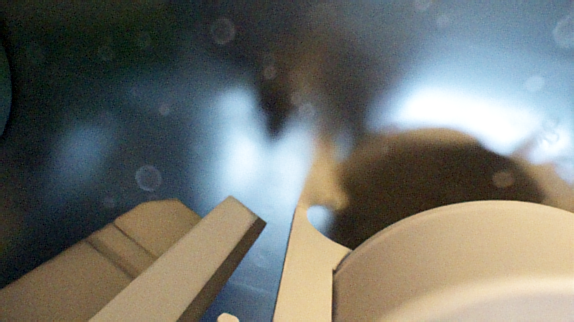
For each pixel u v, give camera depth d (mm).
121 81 97
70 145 104
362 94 91
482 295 53
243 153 99
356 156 96
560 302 51
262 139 97
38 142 104
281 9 87
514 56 85
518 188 93
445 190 96
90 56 96
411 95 90
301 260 80
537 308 52
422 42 86
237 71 93
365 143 94
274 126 96
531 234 62
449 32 85
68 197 109
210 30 90
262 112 95
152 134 100
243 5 88
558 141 89
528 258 56
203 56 92
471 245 61
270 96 93
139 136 101
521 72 86
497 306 53
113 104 99
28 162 107
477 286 53
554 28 82
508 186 94
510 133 90
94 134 102
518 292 52
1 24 96
